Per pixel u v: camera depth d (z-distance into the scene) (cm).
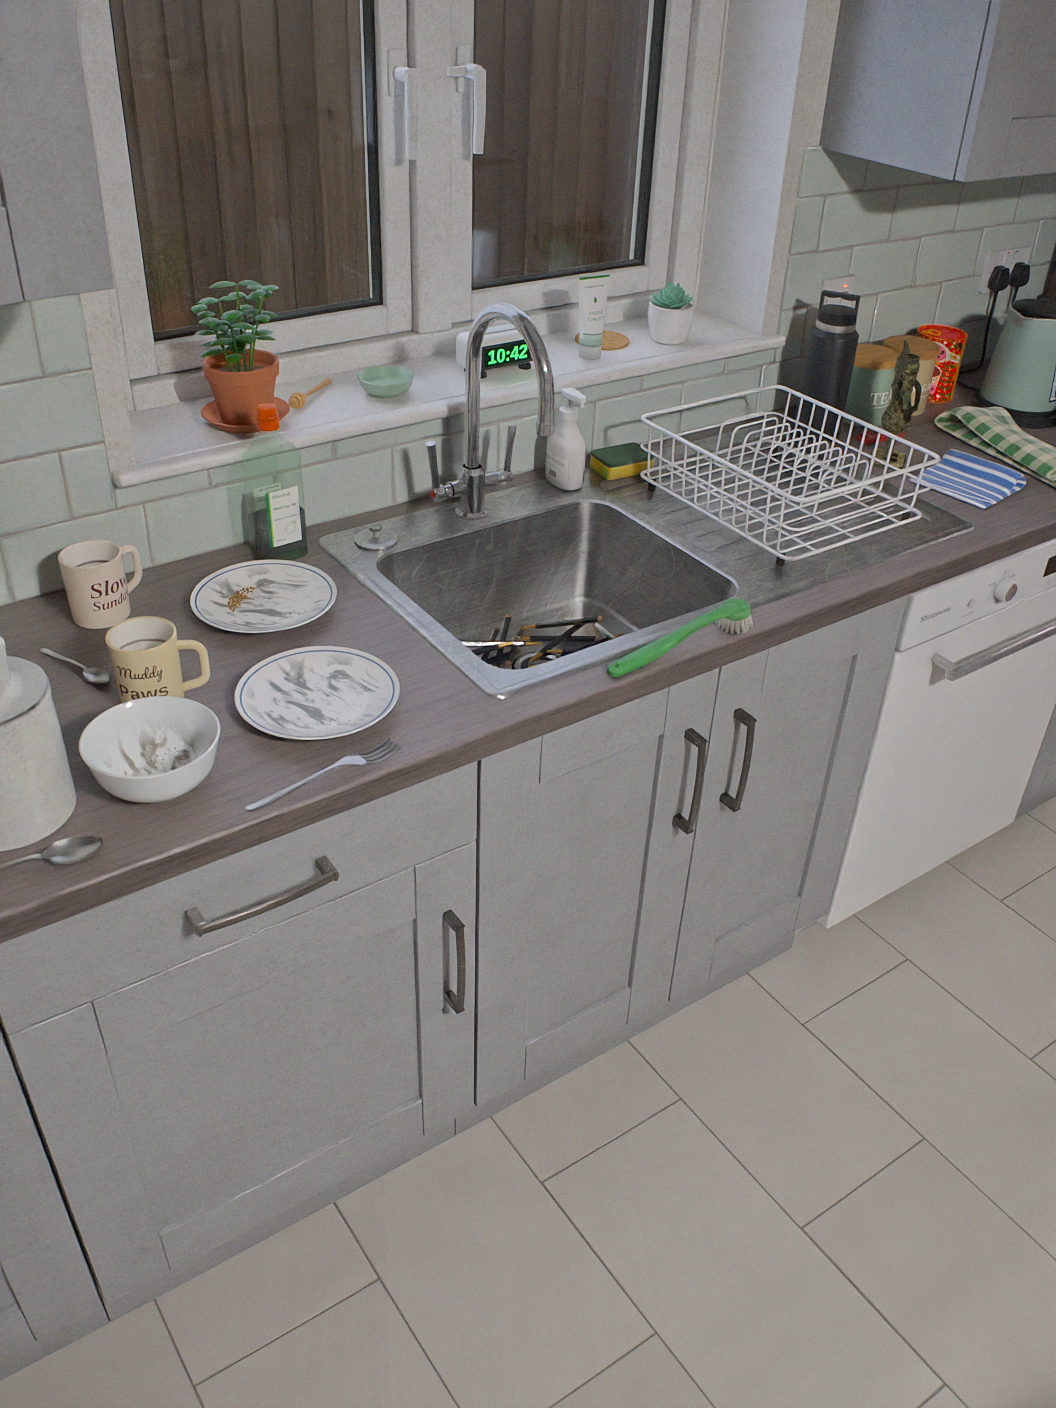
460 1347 168.4
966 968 233.2
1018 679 220.1
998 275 246.6
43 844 121.2
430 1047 169.3
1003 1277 179.5
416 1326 170.7
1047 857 261.5
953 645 198.7
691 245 223.7
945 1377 166.5
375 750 136.5
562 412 190.3
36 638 153.7
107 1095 136.2
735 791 182.2
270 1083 154.1
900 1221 187.2
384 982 157.3
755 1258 181.4
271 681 145.6
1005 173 188.0
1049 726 240.8
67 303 145.2
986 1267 180.9
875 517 194.0
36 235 111.0
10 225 109.3
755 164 207.6
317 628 158.1
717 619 157.6
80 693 143.8
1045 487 206.3
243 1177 161.0
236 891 131.9
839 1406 163.0
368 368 187.0
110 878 118.2
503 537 187.6
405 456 186.4
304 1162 165.8
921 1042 217.6
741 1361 168.0
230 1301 172.6
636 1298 175.5
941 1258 182.0
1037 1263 181.5
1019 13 171.6
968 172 182.7
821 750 193.3
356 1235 182.3
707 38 202.2
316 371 191.8
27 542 157.7
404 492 189.8
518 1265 179.2
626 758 163.4
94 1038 130.5
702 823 181.3
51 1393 160.1
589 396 202.1
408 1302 173.7
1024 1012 224.2
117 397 155.7
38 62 103.6
